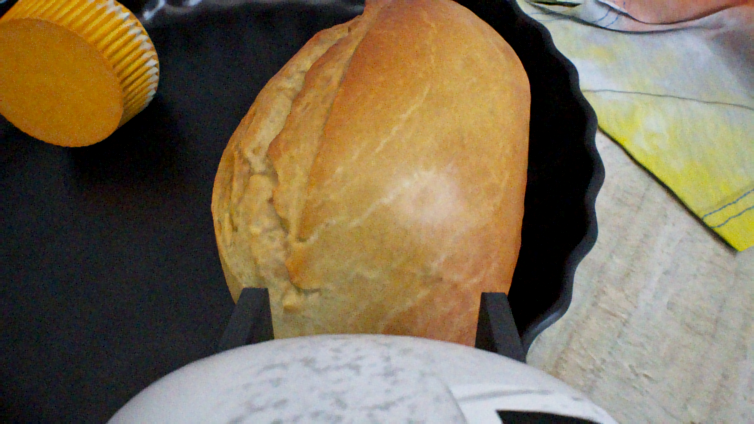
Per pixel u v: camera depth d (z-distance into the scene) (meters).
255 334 0.082
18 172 0.212
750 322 0.182
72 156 0.218
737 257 0.198
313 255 0.111
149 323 0.173
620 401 0.164
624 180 0.221
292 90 0.139
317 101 0.121
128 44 0.198
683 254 0.198
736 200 0.212
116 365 0.164
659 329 0.180
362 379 0.051
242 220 0.126
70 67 0.185
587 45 0.274
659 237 0.203
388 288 0.111
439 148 0.114
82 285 0.181
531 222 0.197
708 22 0.277
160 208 0.202
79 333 0.171
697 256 0.198
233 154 0.140
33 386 0.160
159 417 0.051
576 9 0.277
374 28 0.131
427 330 0.114
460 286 0.114
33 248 0.190
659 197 0.215
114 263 0.187
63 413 0.155
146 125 0.230
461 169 0.115
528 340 0.134
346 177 0.109
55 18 0.177
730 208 0.209
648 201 0.214
